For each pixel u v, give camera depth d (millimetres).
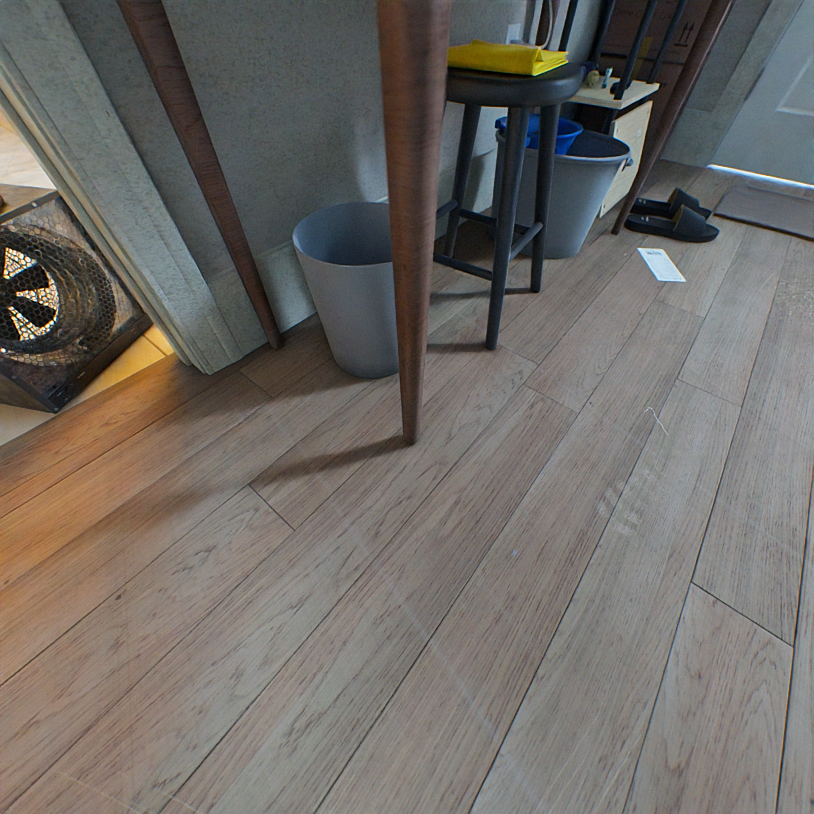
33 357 702
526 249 1064
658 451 639
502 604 483
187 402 701
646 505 574
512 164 575
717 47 1363
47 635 455
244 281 664
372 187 844
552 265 1042
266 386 730
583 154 1018
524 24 966
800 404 713
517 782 377
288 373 754
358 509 565
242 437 650
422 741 396
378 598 486
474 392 725
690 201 1197
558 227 984
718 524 556
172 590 489
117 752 388
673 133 1573
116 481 592
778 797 372
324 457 625
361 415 685
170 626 463
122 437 647
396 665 439
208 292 650
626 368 773
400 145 280
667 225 1160
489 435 658
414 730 402
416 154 276
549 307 911
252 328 767
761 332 856
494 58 510
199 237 606
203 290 641
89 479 594
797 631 466
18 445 631
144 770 380
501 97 508
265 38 536
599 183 892
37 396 637
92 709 410
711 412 697
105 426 662
